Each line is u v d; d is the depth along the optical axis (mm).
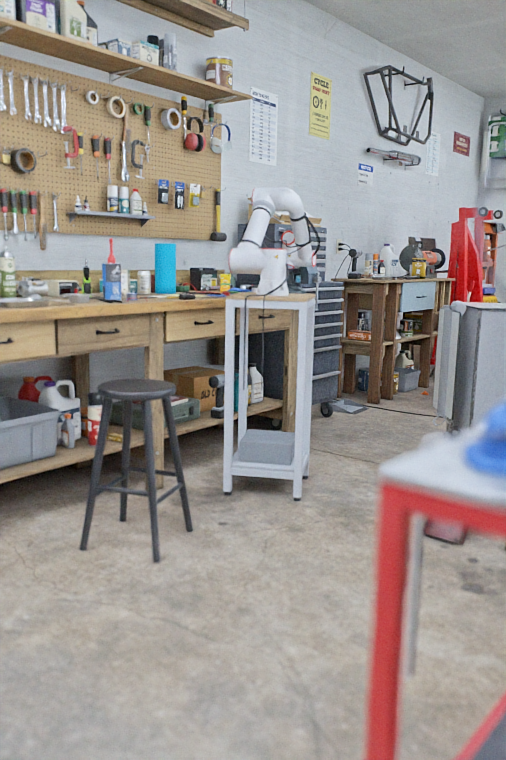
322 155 5123
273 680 1816
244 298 3024
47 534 2720
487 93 7207
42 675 1816
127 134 3591
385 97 5752
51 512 2950
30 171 3131
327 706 1716
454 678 1843
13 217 3132
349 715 1684
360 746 1578
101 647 1951
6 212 3128
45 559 2499
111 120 3527
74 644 1963
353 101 5367
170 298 3283
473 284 6415
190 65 3944
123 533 2746
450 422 3774
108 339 2890
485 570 2489
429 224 6749
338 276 5524
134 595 2251
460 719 1679
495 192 7514
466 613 2183
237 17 3798
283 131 4711
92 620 2093
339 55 5132
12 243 3196
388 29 5263
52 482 3333
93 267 3583
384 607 910
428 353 5940
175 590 2291
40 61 3190
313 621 2115
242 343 3397
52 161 3283
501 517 793
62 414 3088
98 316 2833
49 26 3024
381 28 5243
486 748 1125
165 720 1652
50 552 2558
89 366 3645
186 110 3853
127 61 3286
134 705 1704
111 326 2894
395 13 4916
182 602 2213
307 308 2993
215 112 4126
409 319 6181
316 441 4180
